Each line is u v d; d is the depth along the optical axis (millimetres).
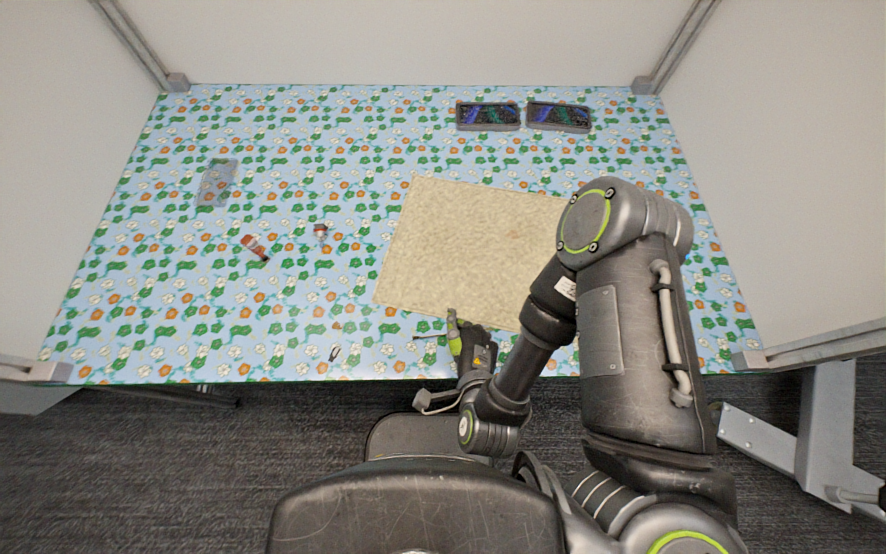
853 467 1119
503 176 885
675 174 900
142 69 923
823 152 599
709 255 799
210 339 693
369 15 851
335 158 898
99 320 705
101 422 1264
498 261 777
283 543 177
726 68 792
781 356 644
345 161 894
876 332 506
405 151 913
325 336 701
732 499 207
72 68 743
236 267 761
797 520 1183
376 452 1023
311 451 1239
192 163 881
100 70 807
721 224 809
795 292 647
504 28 884
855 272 555
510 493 189
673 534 196
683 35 872
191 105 967
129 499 1167
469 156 910
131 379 658
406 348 694
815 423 1126
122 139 863
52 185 702
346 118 959
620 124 972
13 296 634
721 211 809
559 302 344
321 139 924
